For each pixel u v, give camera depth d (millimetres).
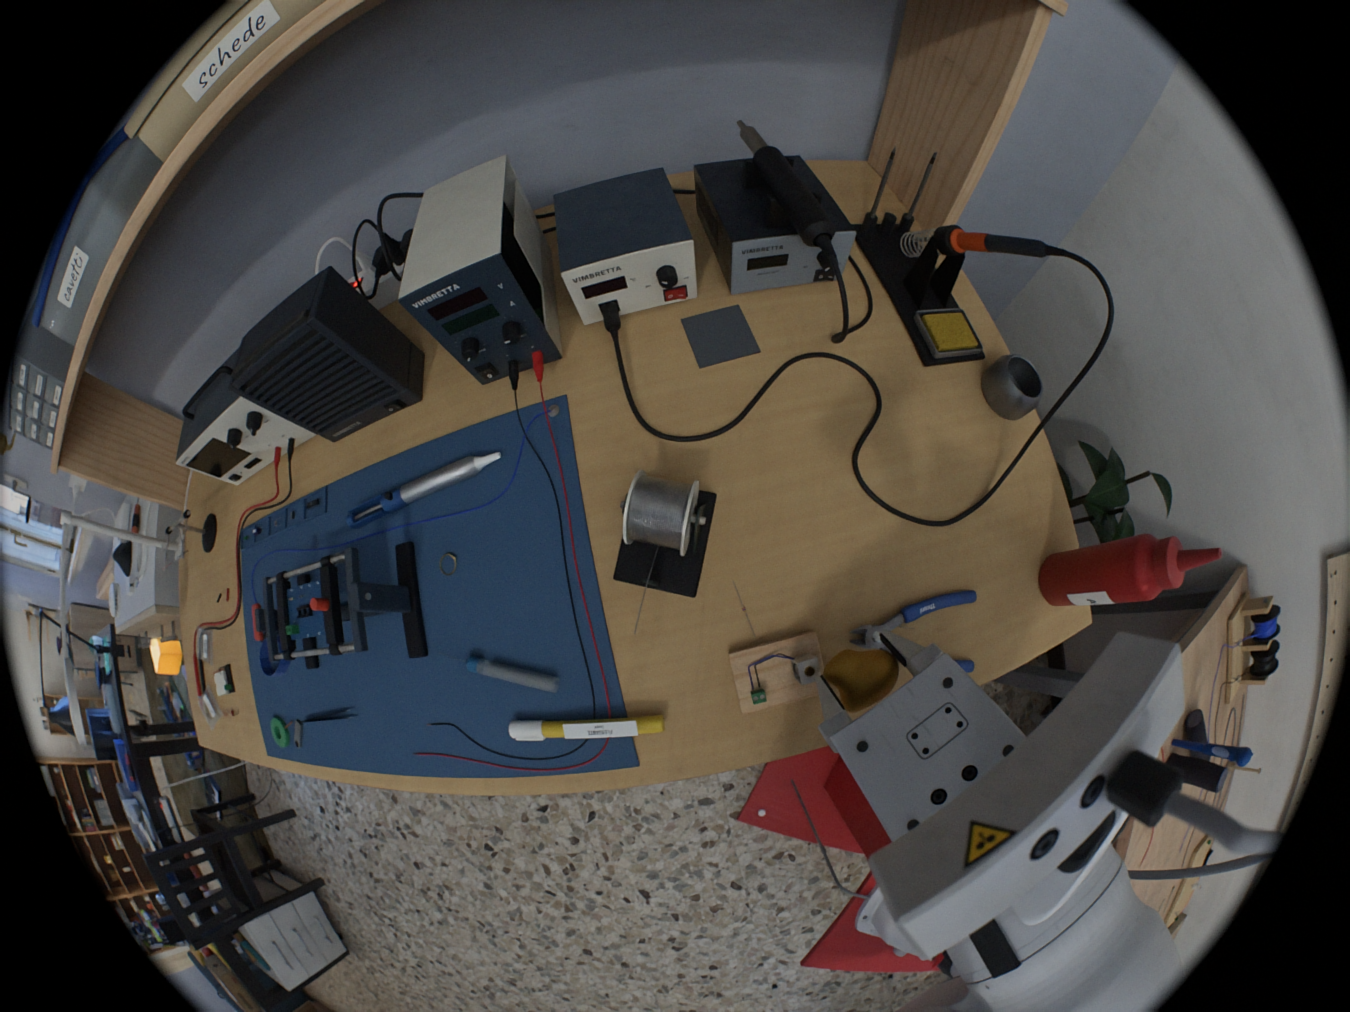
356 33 107
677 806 964
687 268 333
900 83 260
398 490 350
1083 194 384
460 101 256
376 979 796
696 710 313
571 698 320
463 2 134
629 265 315
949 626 305
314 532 374
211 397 284
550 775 308
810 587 323
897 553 322
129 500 435
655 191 319
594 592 335
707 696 314
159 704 1169
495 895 927
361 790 1021
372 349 304
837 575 323
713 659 320
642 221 311
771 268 343
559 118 323
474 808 995
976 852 51
